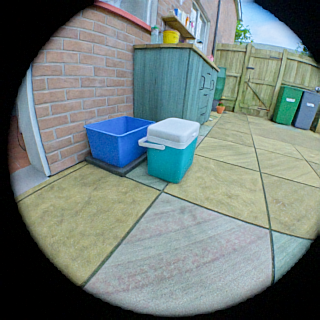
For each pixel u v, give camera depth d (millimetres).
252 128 2602
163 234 608
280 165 1324
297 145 1986
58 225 566
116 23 984
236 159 1353
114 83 1161
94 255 485
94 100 1032
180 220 684
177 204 776
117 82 1187
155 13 1377
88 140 1074
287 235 631
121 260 486
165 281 439
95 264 456
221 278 457
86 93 957
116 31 1015
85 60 874
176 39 1172
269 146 1794
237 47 3625
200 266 495
